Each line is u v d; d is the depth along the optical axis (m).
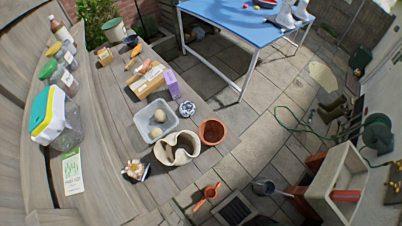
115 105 0.693
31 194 0.115
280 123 1.474
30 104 0.222
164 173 0.516
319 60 2.084
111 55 0.861
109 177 0.222
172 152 0.539
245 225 0.923
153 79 0.708
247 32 0.998
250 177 1.224
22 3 0.207
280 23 1.042
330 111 1.457
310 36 2.566
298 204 0.922
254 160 1.307
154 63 0.773
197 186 1.221
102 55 0.835
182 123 0.624
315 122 1.454
